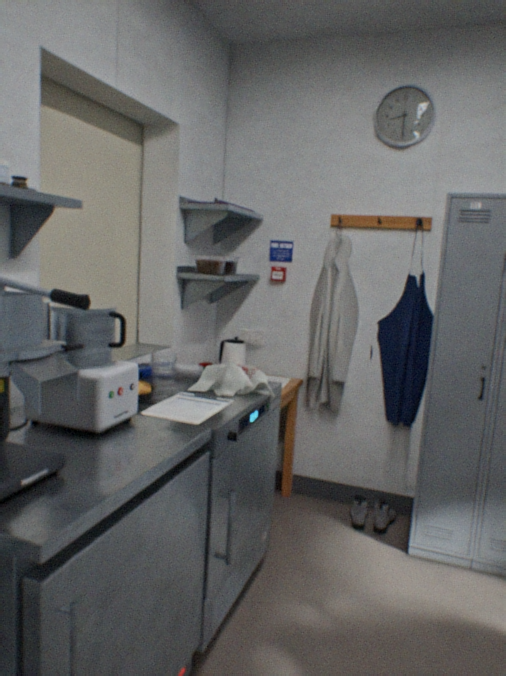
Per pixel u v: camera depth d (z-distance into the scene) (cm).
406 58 283.6
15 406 179.2
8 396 126.9
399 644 204.1
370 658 195.9
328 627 211.3
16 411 170.7
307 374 321.7
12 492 110.3
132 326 285.6
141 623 135.0
